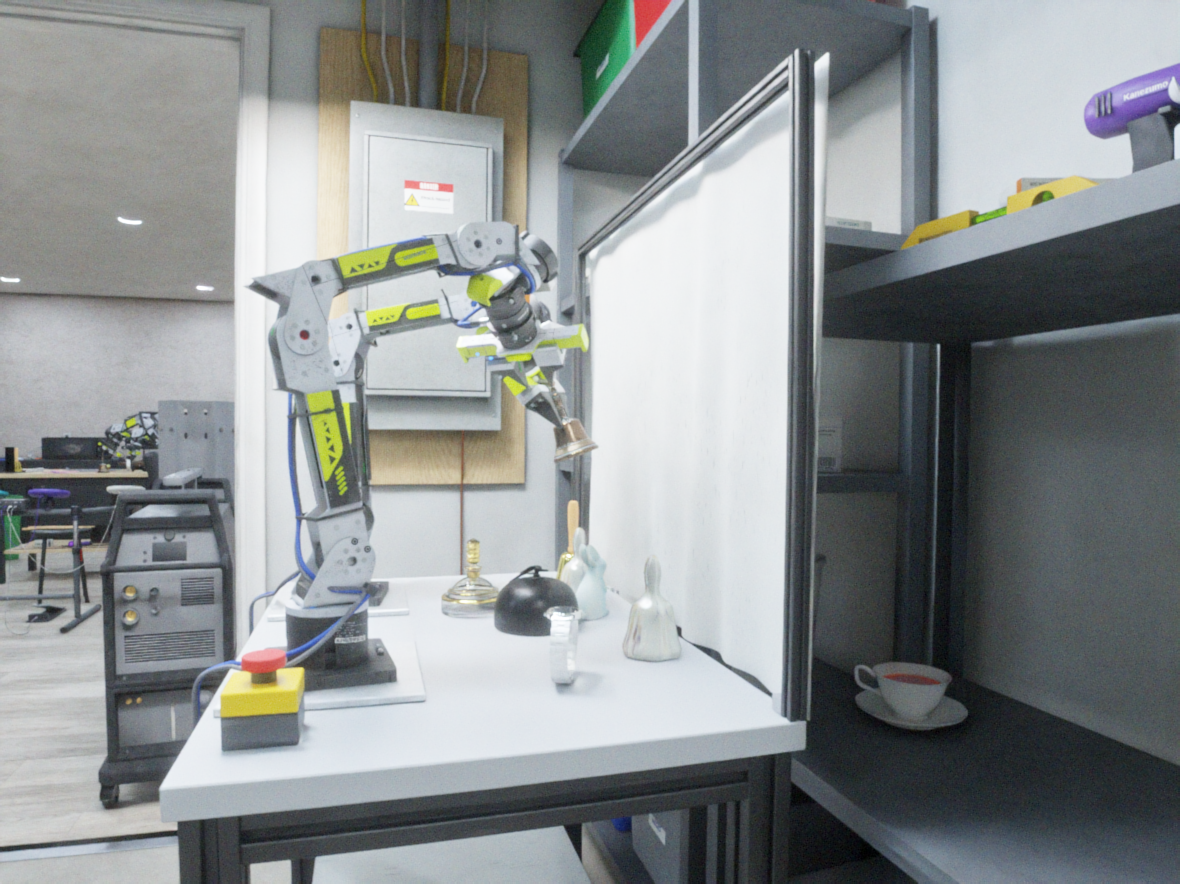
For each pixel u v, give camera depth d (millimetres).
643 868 1556
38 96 2848
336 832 657
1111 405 1007
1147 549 957
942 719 1020
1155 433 947
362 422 1285
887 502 1459
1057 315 922
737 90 1566
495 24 2027
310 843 647
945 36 1295
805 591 765
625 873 1537
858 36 1336
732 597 956
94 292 7043
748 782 766
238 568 1881
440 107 1975
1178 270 658
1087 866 672
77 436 7206
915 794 822
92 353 7223
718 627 1020
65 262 5758
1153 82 767
